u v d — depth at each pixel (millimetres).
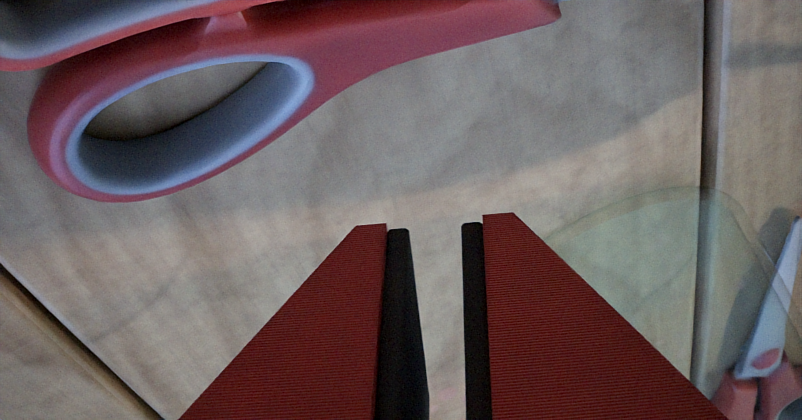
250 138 215
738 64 274
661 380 92
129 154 217
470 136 260
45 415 294
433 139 256
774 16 262
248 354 102
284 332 105
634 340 97
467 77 242
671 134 289
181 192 240
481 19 210
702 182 330
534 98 256
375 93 236
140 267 256
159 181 217
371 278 111
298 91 210
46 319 268
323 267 113
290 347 102
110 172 212
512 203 289
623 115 274
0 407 284
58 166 202
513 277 108
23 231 232
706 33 271
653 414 89
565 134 272
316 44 201
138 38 190
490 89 248
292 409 95
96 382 291
